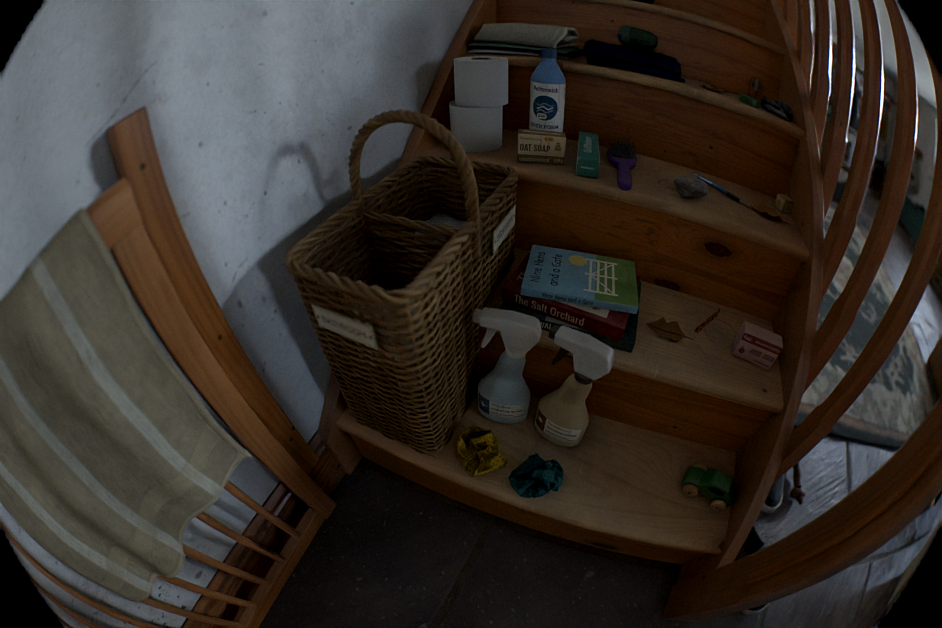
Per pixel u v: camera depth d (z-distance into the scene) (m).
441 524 0.748
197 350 0.350
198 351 0.352
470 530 0.736
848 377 0.329
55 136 0.146
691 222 0.615
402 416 0.608
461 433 0.671
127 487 0.245
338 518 0.747
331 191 0.606
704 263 0.650
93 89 0.171
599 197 0.674
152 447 0.274
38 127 0.113
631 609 0.552
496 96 0.685
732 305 0.669
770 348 0.523
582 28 0.796
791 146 0.563
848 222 0.398
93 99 0.178
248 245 0.475
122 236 0.232
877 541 0.107
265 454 0.486
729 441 0.614
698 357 0.587
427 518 0.759
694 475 0.574
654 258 0.698
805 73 0.509
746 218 0.575
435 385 0.564
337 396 0.724
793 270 0.550
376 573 0.652
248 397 0.478
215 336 0.405
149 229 0.283
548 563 0.667
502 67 0.651
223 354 0.422
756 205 0.608
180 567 0.264
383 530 0.733
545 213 0.748
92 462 0.199
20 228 0.130
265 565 0.579
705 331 0.630
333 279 0.442
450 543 0.713
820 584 0.392
